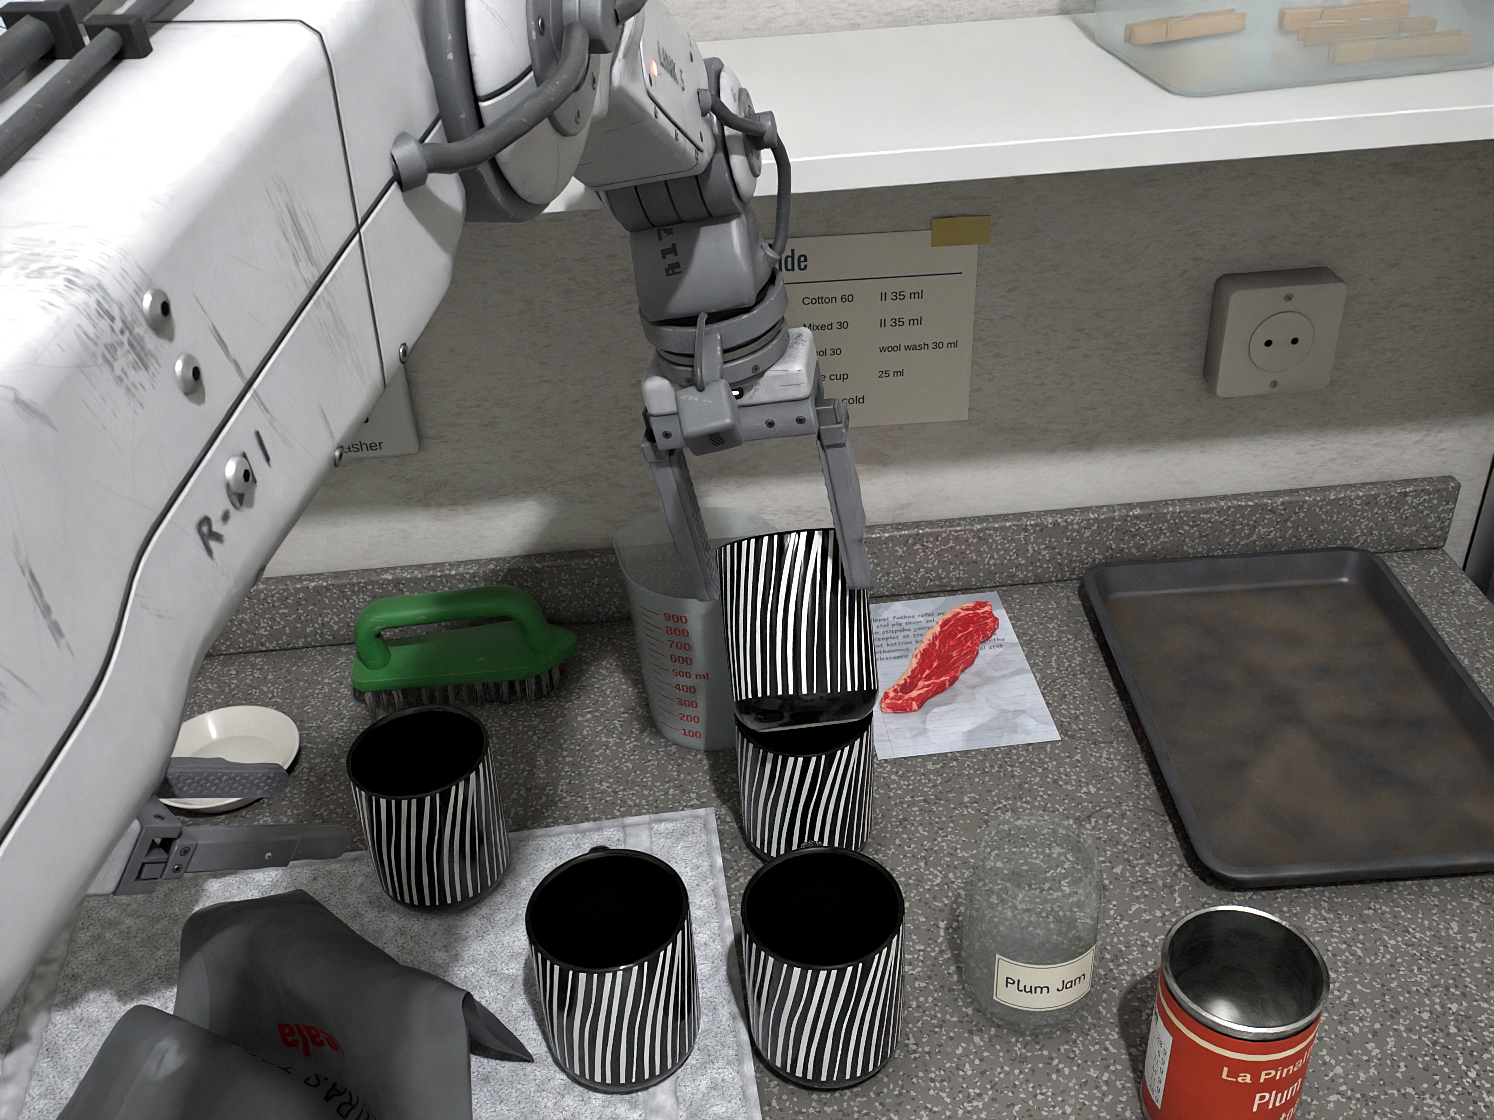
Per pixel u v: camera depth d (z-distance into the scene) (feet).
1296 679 3.290
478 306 3.195
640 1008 2.305
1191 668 3.343
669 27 1.707
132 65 0.793
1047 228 3.196
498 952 2.729
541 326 3.233
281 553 3.513
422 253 0.970
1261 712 3.200
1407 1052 2.454
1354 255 3.291
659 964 2.281
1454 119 2.275
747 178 1.999
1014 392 3.421
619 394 3.343
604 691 3.399
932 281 3.239
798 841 2.784
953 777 3.087
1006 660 3.412
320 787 3.168
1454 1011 2.518
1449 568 3.634
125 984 2.712
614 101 1.449
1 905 0.551
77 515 0.611
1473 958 2.612
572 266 3.159
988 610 3.520
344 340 0.867
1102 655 3.412
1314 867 2.704
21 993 2.709
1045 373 3.399
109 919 2.854
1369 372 3.466
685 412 1.988
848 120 2.378
